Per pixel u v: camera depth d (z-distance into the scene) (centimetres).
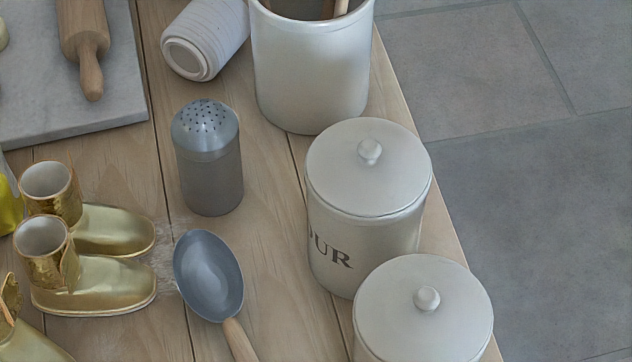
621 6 247.3
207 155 89.9
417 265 77.0
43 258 82.4
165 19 116.0
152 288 91.8
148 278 91.8
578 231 202.9
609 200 208.0
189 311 91.4
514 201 207.8
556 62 233.6
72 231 91.8
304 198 99.8
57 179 91.2
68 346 88.9
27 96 105.5
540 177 211.8
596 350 185.5
